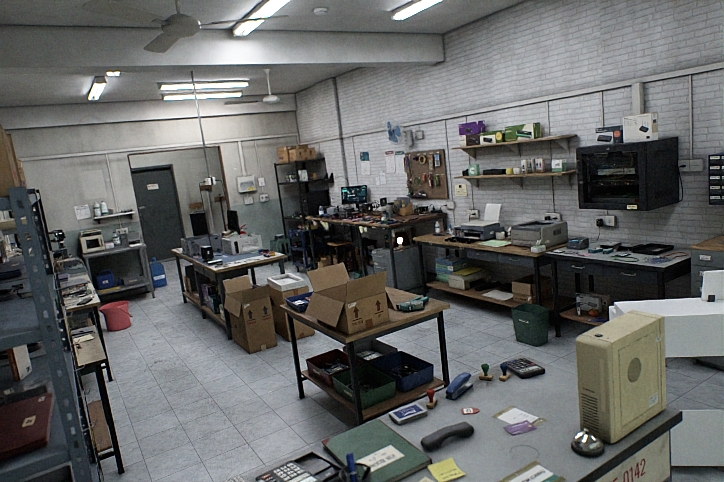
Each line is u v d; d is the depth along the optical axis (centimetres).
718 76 354.8
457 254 614.1
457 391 180.1
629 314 155.7
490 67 525.8
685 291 401.4
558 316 441.8
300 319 349.6
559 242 459.8
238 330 512.5
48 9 347.3
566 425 154.0
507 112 518.1
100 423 344.7
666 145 376.5
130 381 462.9
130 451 342.8
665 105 388.0
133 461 330.1
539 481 130.7
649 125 368.1
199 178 1115.6
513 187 529.9
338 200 845.0
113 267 794.3
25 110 713.2
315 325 329.5
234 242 596.6
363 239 708.3
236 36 454.8
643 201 370.2
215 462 317.6
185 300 721.5
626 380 142.5
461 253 618.3
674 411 154.4
